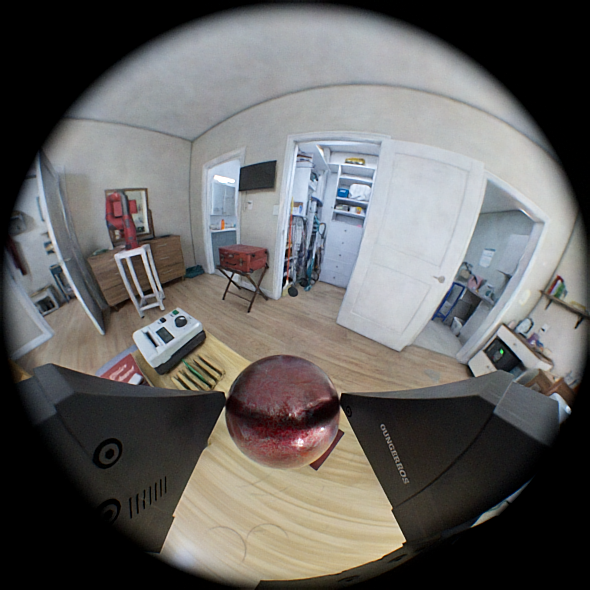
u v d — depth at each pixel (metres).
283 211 1.327
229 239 2.647
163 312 1.288
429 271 0.855
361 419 0.054
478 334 0.867
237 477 0.099
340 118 0.642
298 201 1.787
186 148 1.222
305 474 0.117
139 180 0.910
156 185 1.179
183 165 1.372
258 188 1.212
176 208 1.685
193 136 1.096
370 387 0.914
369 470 0.115
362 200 1.774
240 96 0.570
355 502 0.071
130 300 1.294
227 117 0.877
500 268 0.863
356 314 1.431
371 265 1.159
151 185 1.110
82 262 0.583
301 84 0.463
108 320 0.867
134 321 1.023
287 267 1.885
